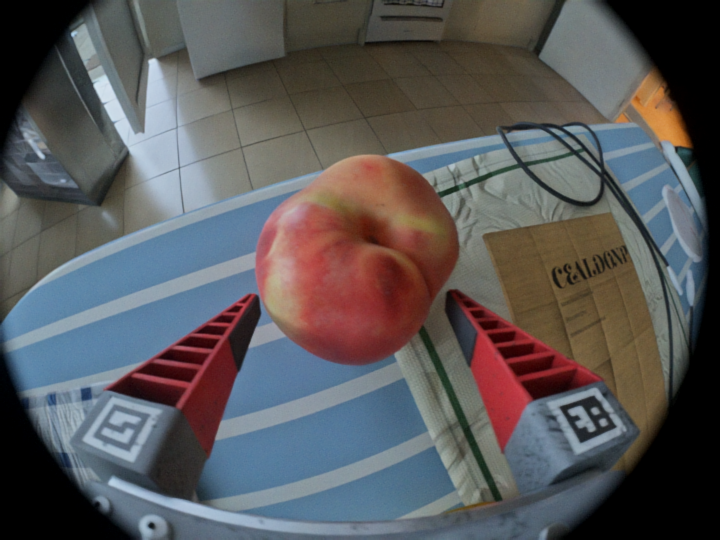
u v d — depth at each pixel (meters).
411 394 0.161
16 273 0.959
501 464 0.143
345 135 1.419
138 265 0.178
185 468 0.057
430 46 1.921
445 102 1.612
